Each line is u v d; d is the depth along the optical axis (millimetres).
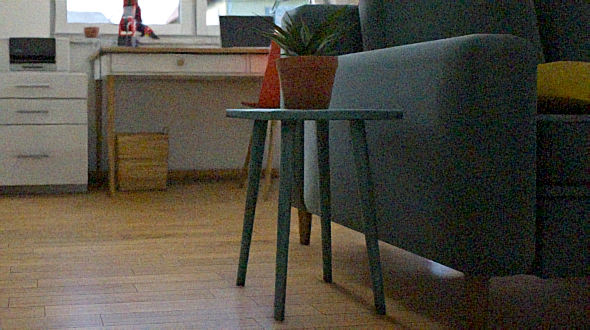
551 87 1262
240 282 1500
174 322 1253
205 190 3160
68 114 3013
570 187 1153
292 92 1366
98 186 3317
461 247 1143
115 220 2350
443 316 1287
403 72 1315
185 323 1247
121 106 3546
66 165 3016
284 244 1276
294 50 1374
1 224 2274
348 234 2094
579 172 1154
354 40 1852
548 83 1278
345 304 1364
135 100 3557
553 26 1787
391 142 1360
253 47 3073
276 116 1235
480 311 1175
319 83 1342
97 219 2370
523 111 1122
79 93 3018
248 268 1663
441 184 1195
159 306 1352
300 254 1817
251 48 2952
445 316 1287
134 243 1962
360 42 1855
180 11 3681
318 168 1504
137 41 3344
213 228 2197
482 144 1117
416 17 1707
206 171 3612
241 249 1496
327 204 1505
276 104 2896
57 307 1346
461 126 1142
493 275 1135
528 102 1125
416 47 1291
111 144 2906
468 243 1133
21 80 2978
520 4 1763
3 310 1327
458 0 1737
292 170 1291
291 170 1290
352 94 1525
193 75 2979
